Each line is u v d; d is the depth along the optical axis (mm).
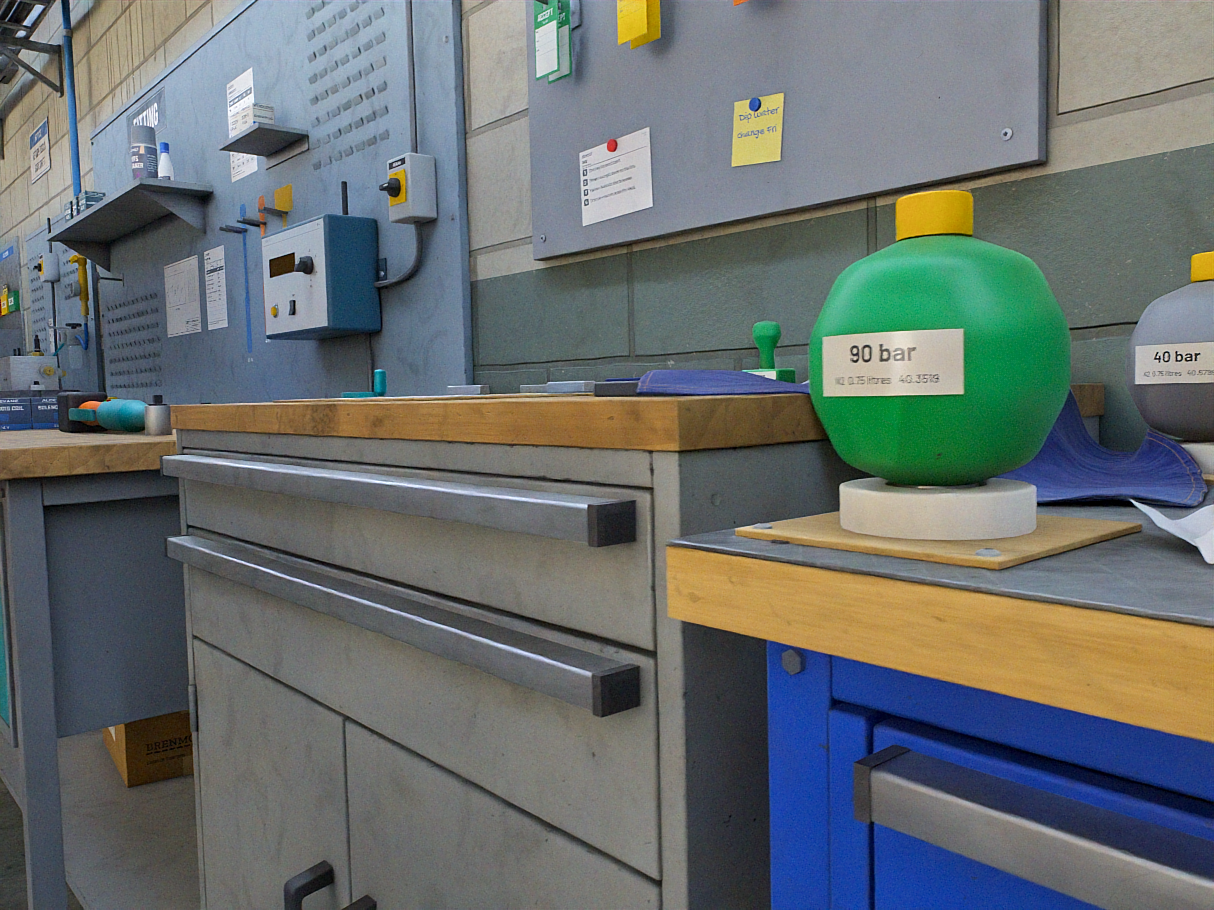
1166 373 705
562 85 1440
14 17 3598
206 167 2592
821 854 477
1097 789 370
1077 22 902
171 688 1453
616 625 600
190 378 2796
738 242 1229
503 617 696
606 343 1434
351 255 1860
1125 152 878
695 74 1238
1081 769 387
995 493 442
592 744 625
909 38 1008
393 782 838
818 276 1139
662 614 567
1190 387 695
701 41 1227
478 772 732
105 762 2110
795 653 476
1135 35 866
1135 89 868
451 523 740
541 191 1495
